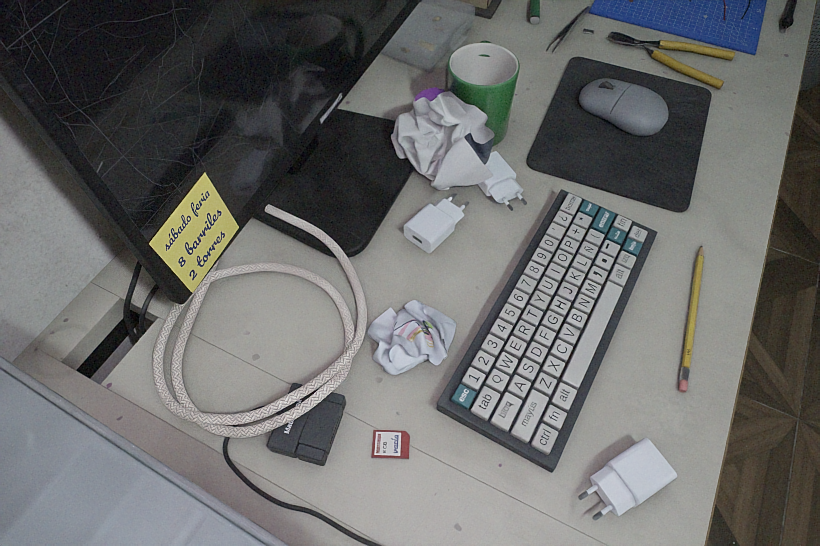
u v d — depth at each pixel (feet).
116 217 1.220
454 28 2.718
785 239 5.138
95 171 1.135
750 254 1.980
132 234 1.272
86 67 1.051
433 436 1.627
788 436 4.139
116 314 1.900
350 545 1.469
